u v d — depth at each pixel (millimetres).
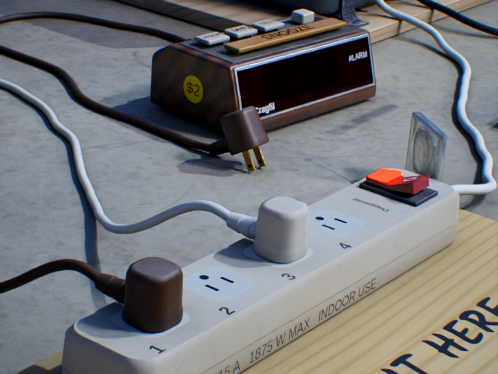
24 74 1176
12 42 1253
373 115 1142
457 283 836
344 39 1140
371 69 1163
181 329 687
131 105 1124
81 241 887
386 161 1050
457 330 781
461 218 925
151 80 1112
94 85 1162
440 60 1293
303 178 1008
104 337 674
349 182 1008
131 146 1042
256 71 1066
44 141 1040
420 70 1261
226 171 1011
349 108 1154
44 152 1020
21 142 1035
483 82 1242
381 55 1294
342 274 778
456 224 880
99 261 863
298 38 1117
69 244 882
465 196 999
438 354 755
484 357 755
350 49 1143
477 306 810
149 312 677
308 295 754
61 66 1201
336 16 1350
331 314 780
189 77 1080
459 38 1363
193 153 1038
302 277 749
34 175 979
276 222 753
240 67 1054
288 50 1096
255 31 1114
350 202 846
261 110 1071
